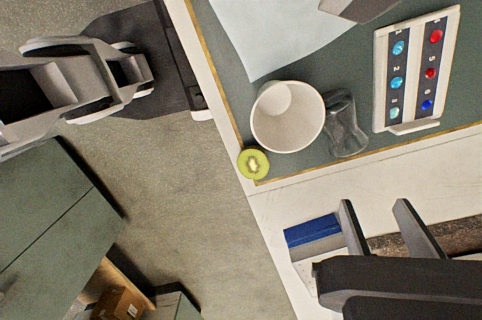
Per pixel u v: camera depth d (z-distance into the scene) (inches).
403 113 12.39
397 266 5.31
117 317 59.31
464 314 4.50
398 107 12.22
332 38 10.87
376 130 12.93
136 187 57.43
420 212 16.63
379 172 14.85
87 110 19.82
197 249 69.56
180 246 68.89
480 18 10.46
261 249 69.41
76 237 44.20
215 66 11.57
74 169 48.21
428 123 11.93
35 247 36.92
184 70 36.08
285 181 15.26
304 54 11.24
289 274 20.58
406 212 6.93
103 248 49.43
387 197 15.92
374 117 12.62
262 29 10.71
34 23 39.26
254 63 11.46
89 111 20.38
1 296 30.36
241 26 10.64
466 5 10.21
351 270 5.44
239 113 12.84
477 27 10.64
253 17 10.47
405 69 11.24
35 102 16.21
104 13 38.46
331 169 14.75
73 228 44.14
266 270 74.79
